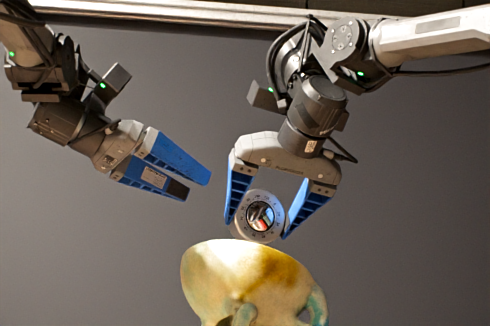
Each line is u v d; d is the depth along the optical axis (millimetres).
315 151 1613
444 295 2044
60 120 1609
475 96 2156
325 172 1640
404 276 2053
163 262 2051
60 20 2183
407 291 2045
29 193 2083
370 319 2029
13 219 2068
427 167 2113
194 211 2080
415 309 2036
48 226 2066
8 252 2050
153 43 2173
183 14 2159
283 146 1612
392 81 2161
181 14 2159
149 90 2145
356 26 1537
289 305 1532
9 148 2107
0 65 2154
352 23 1543
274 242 2066
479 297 2044
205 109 2137
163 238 2064
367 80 1588
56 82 1583
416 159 2117
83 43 2170
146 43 2173
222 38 2179
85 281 2038
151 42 2174
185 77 2154
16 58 1535
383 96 2152
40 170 2096
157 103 2138
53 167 2098
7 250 2051
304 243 2067
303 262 2056
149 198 2085
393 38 1503
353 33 1537
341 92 1592
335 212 2085
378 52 1520
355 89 1575
